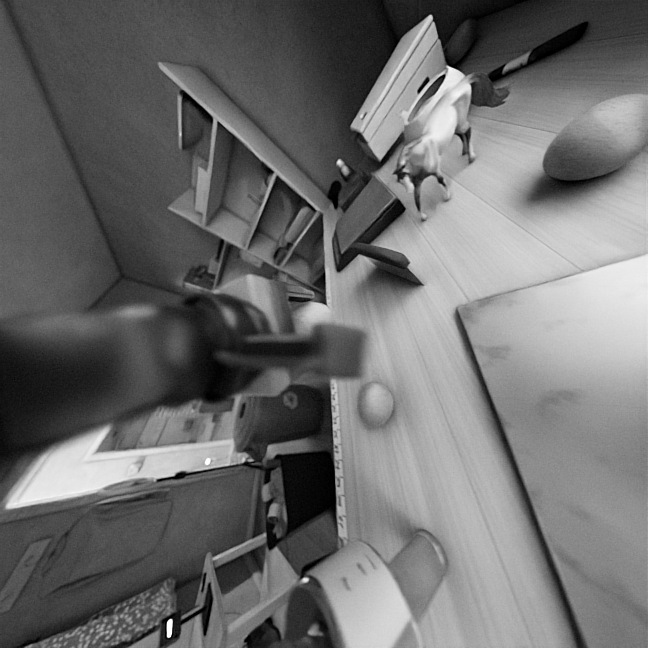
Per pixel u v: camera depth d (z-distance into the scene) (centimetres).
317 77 86.1
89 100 91.4
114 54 79.8
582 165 16.2
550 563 12.9
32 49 78.5
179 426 571.1
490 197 25.1
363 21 73.8
